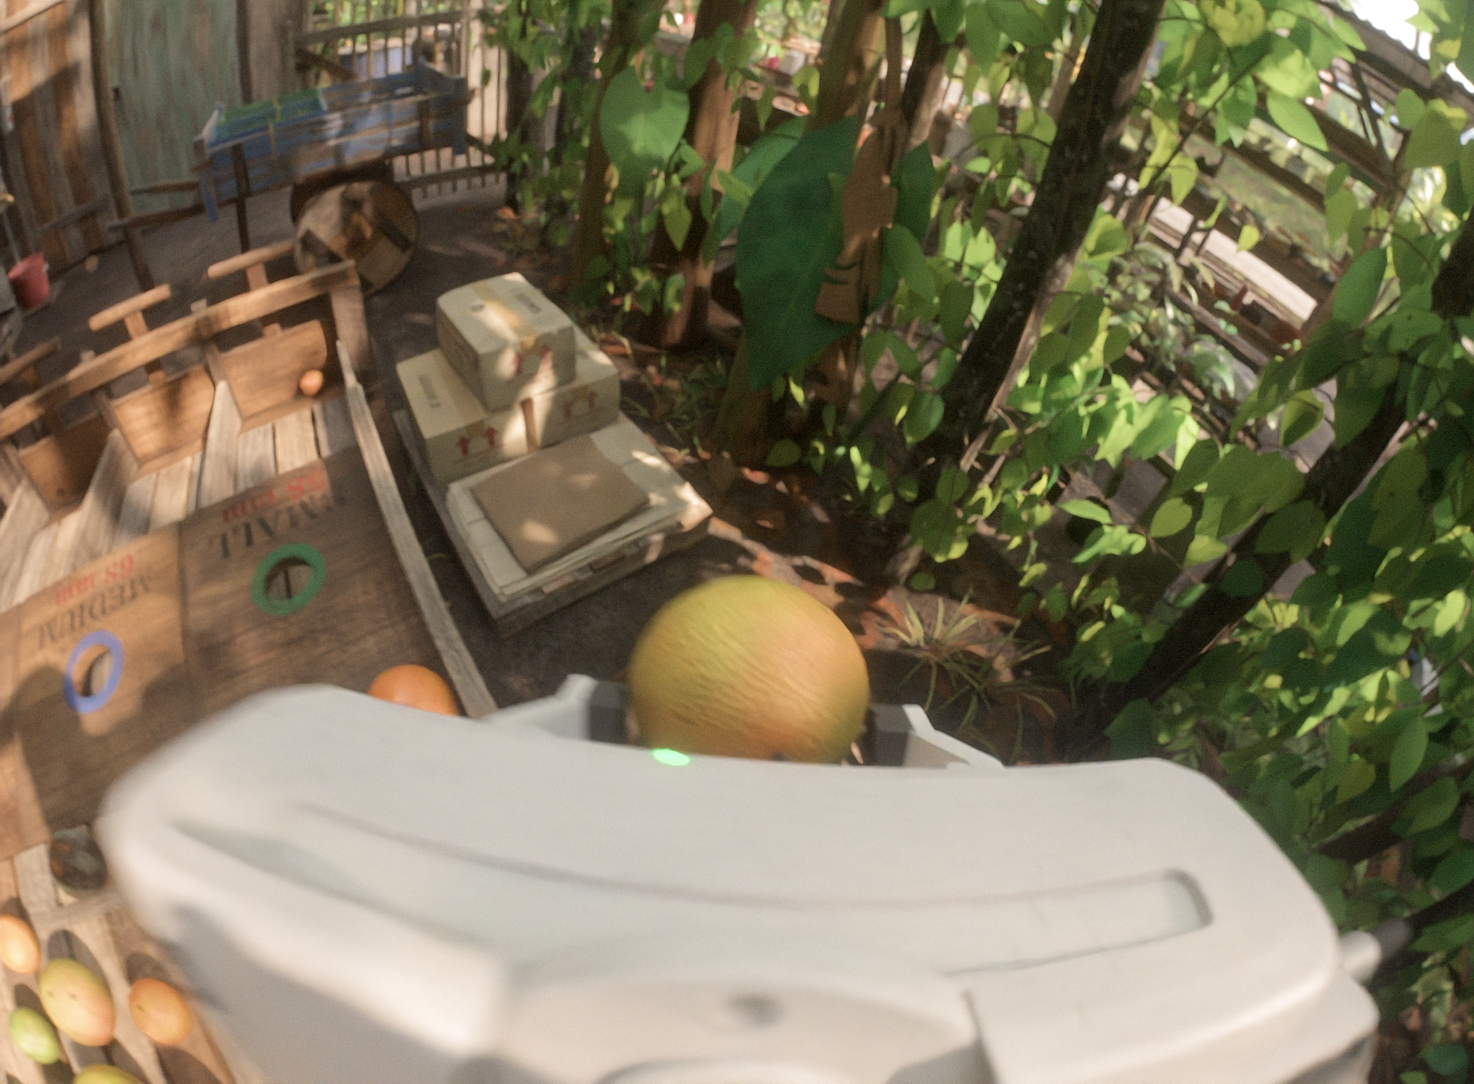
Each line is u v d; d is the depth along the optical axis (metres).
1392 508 0.563
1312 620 0.850
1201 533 0.954
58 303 1.763
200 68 1.975
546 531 1.340
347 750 0.086
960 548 1.307
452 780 0.087
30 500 0.570
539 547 1.306
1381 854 1.157
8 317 0.930
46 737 0.262
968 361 1.230
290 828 0.066
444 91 1.895
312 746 0.084
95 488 0.577
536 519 1.357
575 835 0.080
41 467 0.599
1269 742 0.778
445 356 1.528
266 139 1.376
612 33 1.601
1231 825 0.084
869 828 0.090
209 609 0.420
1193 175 0.896
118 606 0.381
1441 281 0.520
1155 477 2.291
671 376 2.093
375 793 0.078
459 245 2.542
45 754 0.252
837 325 1.169
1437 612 0.631
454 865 0.070
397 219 2.016
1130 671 1.159
